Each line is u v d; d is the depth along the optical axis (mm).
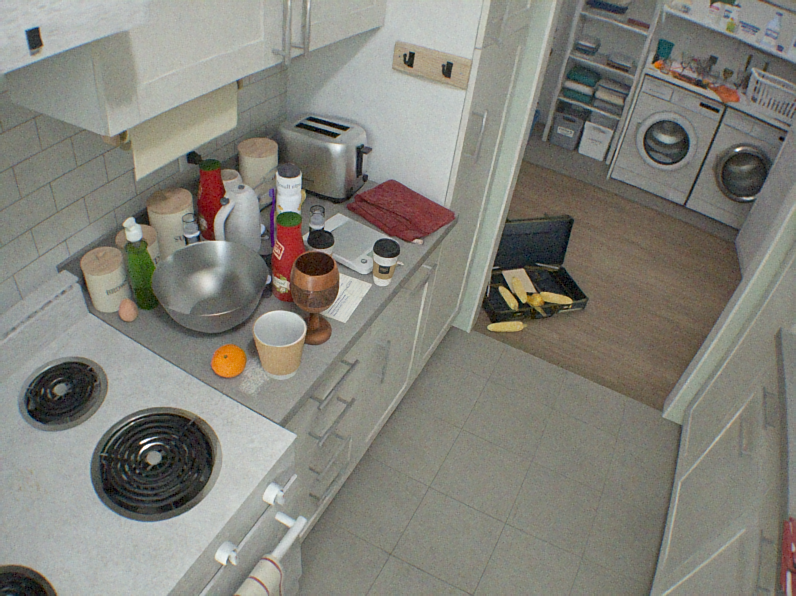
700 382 2141
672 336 2755
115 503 862
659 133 4034
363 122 1620
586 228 3443
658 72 3386
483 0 1257
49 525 792
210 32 885
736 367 1811
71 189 1096
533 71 1780
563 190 3786
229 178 1507
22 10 456
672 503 1843
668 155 4046
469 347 2528
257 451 969
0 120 866
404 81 1481
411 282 1596
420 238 1519
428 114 1508
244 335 1176
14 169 940
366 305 1292
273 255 1205
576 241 3311
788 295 1547
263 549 1082
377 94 1543
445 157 1562
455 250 1983
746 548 1129
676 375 2541
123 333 1137
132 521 830
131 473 931
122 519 829
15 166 939
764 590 930
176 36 820
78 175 1099
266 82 1567
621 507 1970
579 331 2698
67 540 781
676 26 3699
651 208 3780
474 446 2125
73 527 800
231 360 1062
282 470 1023
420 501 1922
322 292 1072
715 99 3271
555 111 4589
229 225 1306
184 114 1012
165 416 982
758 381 1530
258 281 1208
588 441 2196
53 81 775
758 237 3152
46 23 484
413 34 1388
